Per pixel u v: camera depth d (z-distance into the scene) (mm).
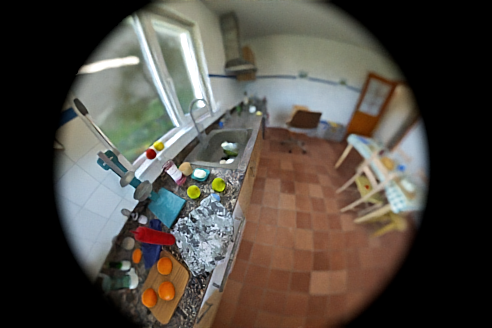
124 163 367
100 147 201
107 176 244
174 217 370
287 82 1794
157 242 230
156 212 389
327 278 476
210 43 634
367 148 725
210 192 478
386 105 802
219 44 766
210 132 1000
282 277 622
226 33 696
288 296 467
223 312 411
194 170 578
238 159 621
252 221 1124
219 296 444
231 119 1229
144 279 171
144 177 458
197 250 268
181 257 264
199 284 197
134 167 435
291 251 796
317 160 1670
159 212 389
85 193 140
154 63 341
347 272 427
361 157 1502
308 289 464
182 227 332
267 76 1830
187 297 158
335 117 1907
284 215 1109
